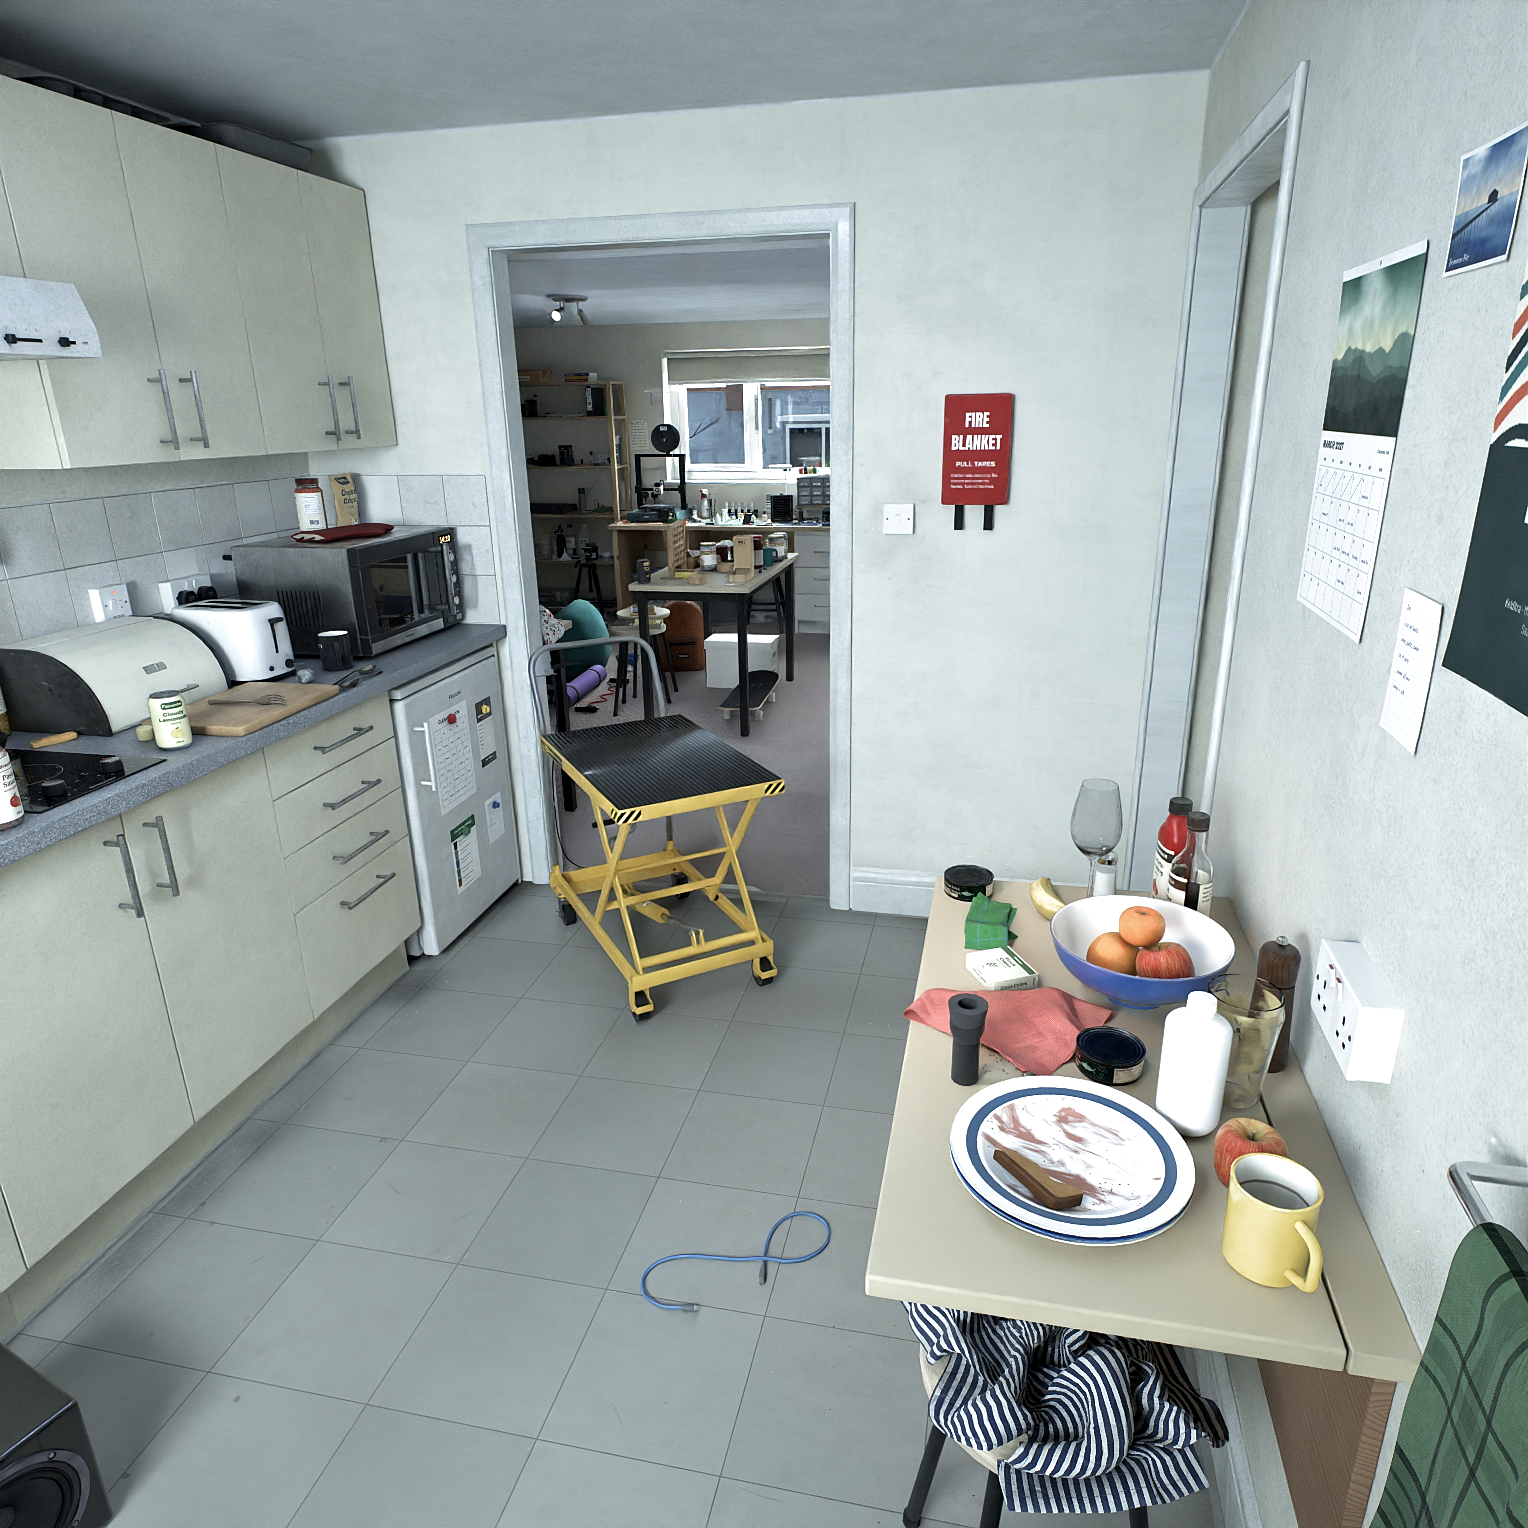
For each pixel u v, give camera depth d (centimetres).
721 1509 155.6
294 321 272.4
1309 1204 101.3
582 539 810.0
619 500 808.1
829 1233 206.1
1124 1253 104.5
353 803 266.0
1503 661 84.9
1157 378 270.8
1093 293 267.6
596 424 792.5
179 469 279.5
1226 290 254.4
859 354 284.5
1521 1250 68.1
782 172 273.9
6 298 180.6
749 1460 162.8
